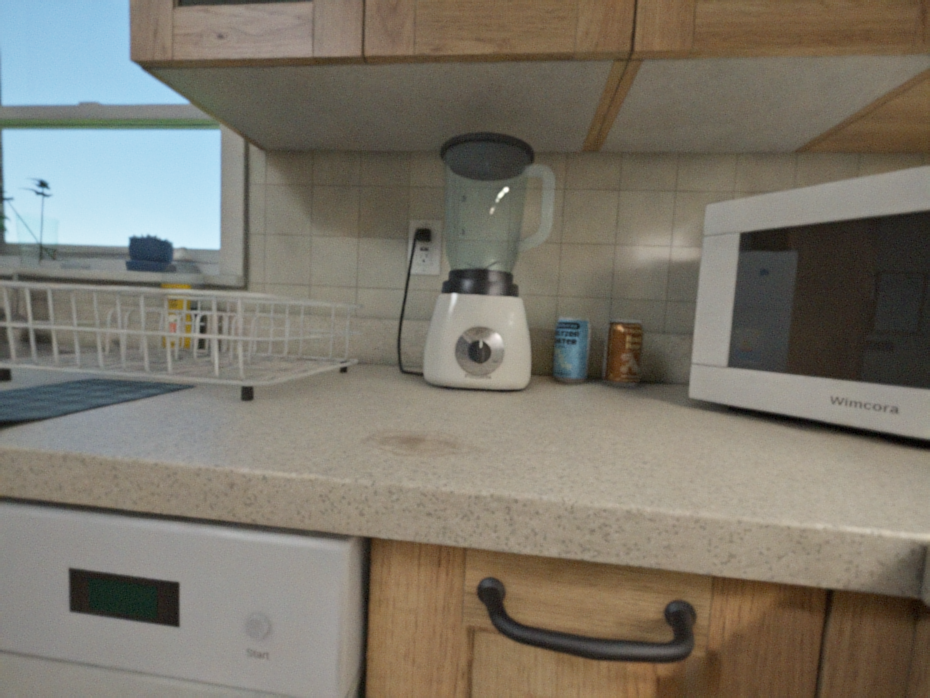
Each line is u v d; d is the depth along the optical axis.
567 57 0.542
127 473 0.286
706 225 0.554
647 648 0.242
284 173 0.903
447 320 0.621
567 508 0.253
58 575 0.306
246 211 0.922
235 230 0.916
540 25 0.532
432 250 0.873
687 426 0.466
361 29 0.559
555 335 0.779
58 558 0.305
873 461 0.368
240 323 0.464
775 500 0.270
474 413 0.477
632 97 0.626
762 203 0.504
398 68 0.583
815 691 0.278
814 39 0.498
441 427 0.408
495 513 0.259
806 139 0.731
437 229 0.868
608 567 0.283
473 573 0.294
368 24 0.557
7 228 1.133
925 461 0.376
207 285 0.950
